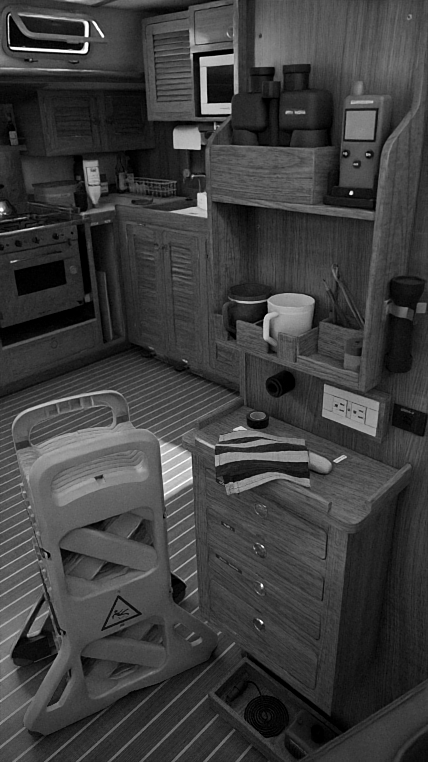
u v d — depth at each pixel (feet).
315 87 2.910
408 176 2.630
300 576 3.430
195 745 4.592
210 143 3.120
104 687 4.821
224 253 3.447
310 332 3.222
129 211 10.362
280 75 3.025
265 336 3.195
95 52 9.857
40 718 4.568
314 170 2.732
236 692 4.895
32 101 10.187
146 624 4.891
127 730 4.715
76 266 10.512
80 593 4.312
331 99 2.790
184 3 9.707
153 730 4.710
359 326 3.178
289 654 3.783
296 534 3.328
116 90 11.195
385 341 2.955
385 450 3.396
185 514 7.201
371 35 2.634
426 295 2.897
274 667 3.957
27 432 4.453
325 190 2.845
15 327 10.704
